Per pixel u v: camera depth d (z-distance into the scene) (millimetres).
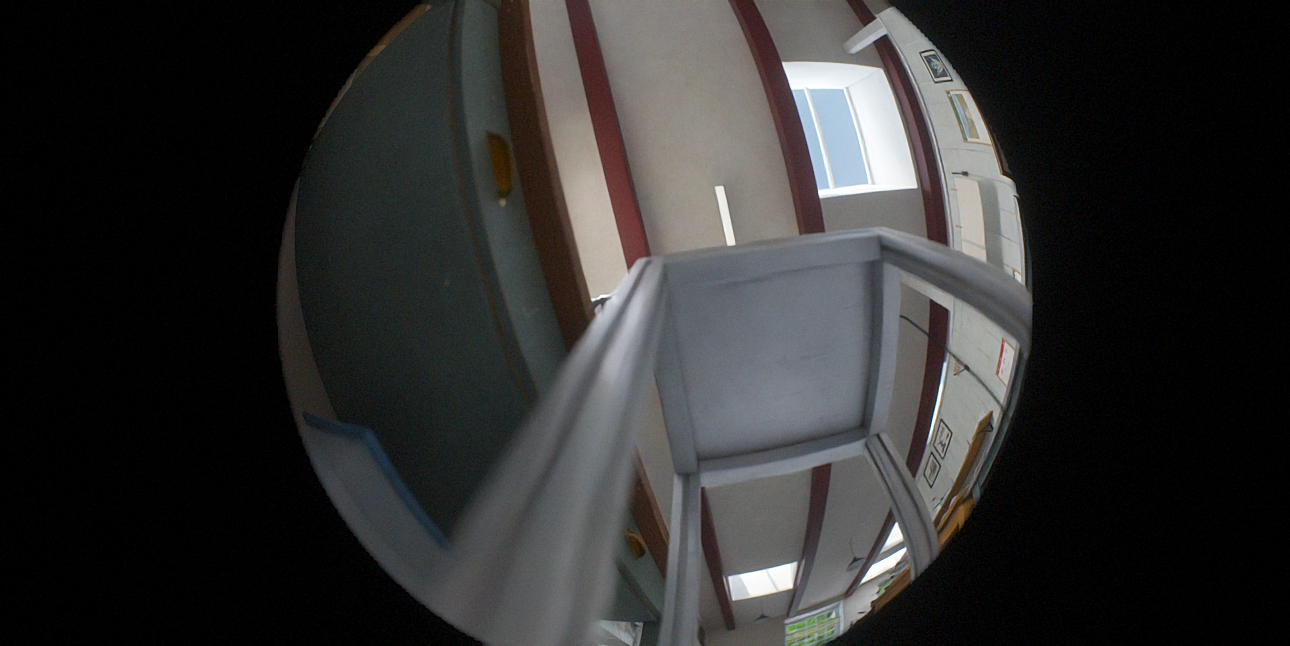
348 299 404
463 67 314
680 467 564
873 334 504
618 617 605
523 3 385
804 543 3483
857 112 2875
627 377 189
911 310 2574
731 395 559
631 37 2170
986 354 1245
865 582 4112
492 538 83
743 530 3441
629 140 2428
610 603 572
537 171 470
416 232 362
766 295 509
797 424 567
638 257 2495
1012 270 876
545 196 480
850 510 3301
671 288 479
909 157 2227
